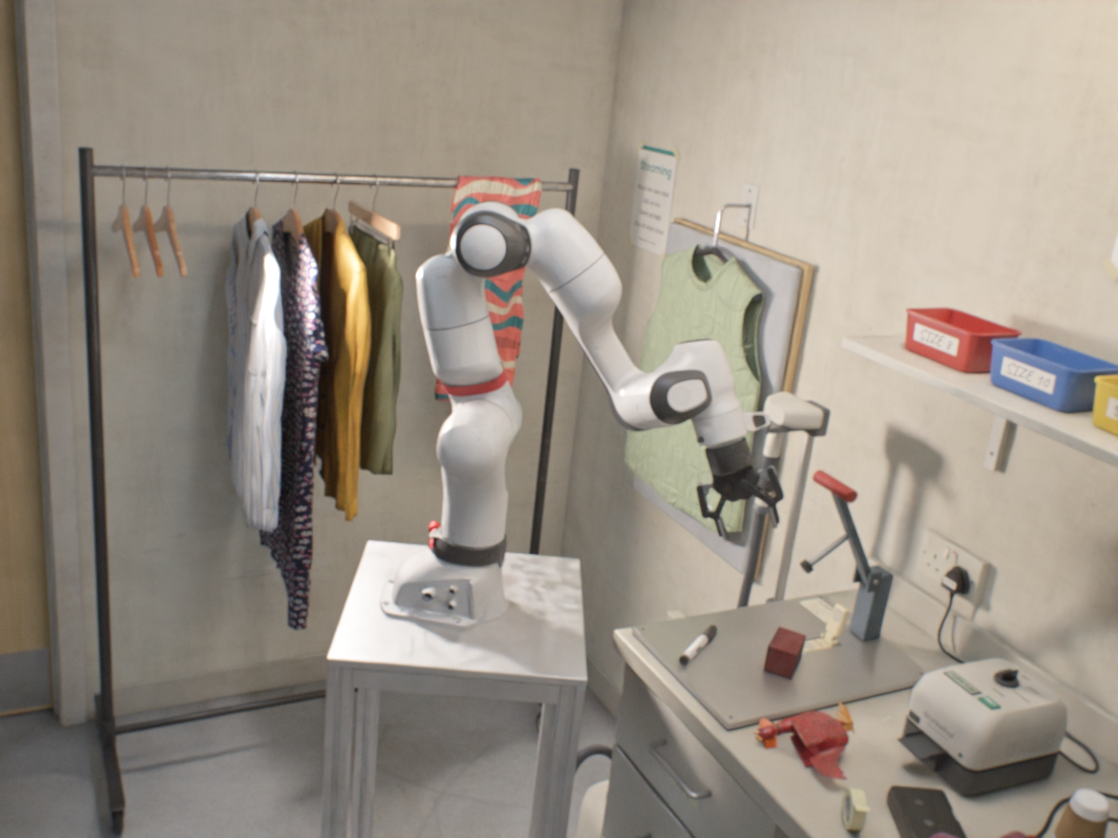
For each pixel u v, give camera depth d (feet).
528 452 10.923
